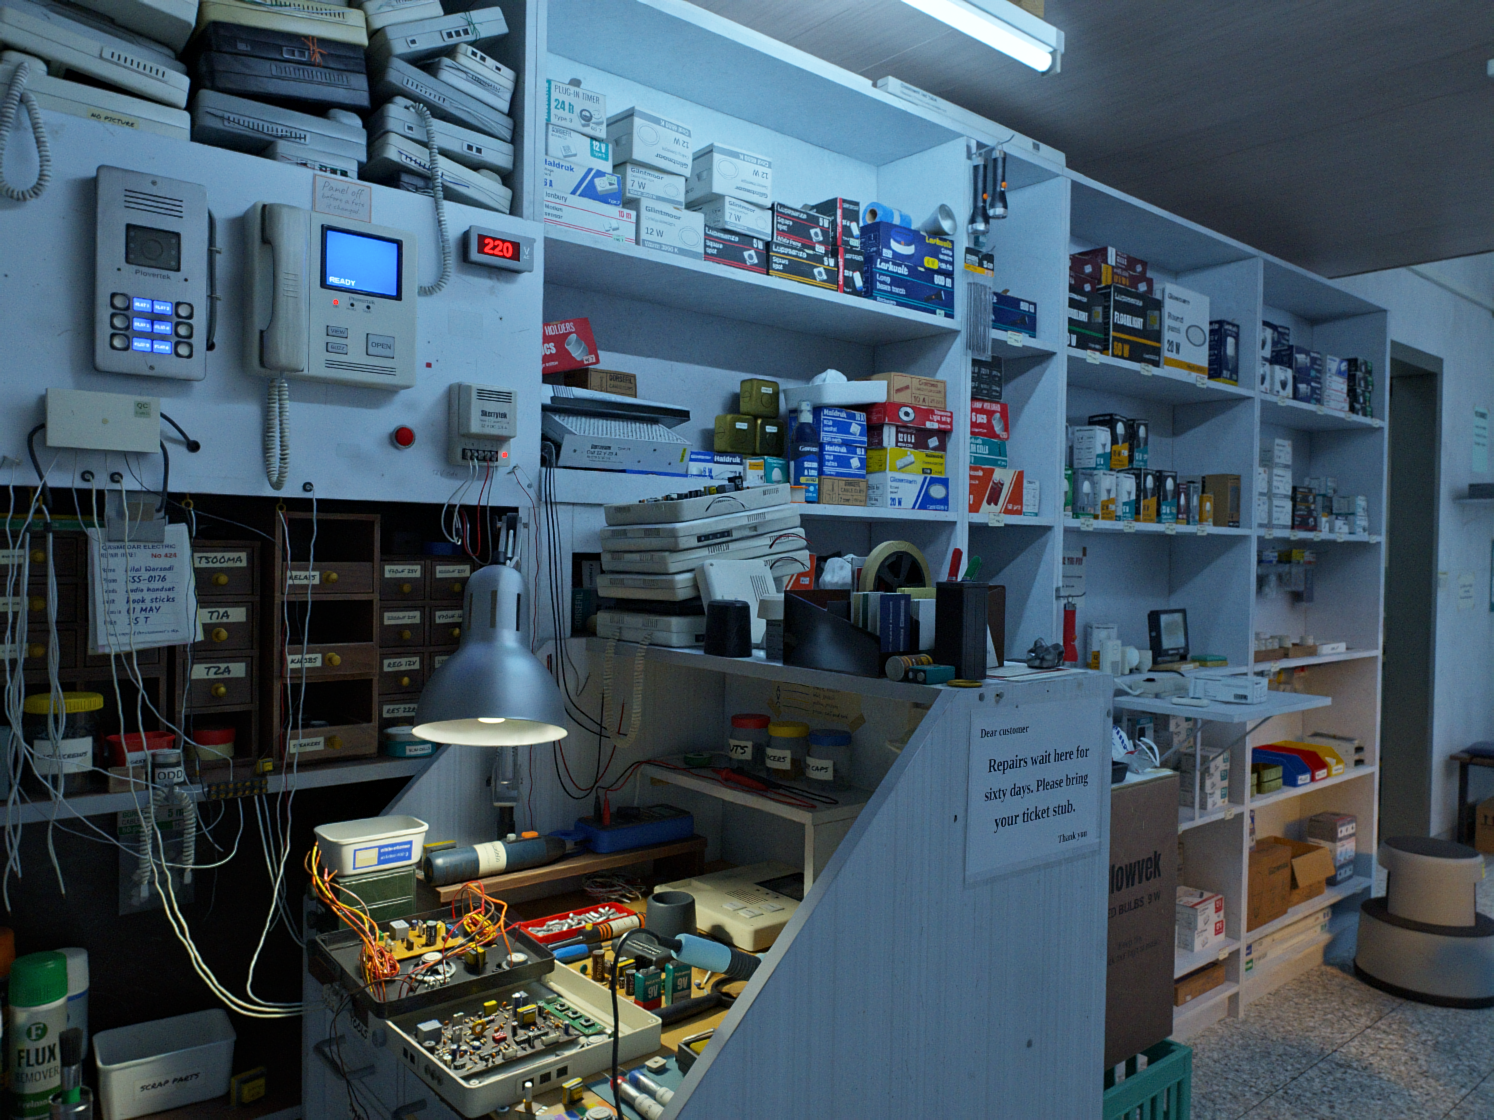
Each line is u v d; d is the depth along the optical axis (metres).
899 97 2.154
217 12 1.278
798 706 1.606
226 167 1.268
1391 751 4.661
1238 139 2.523
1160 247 2.881
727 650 1.325
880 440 2.048
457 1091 0.953
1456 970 3.069
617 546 1.524
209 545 1.342
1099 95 2.296
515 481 1.520
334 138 1.367
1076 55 2.114
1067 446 2.564
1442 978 3.078
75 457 1.166
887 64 2.169
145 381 1.219
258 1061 1.457
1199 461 3.075
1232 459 3.001
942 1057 1.046
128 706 1.425
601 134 1.623
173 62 1.291
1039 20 1.768
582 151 1.612
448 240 1.432
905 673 1.105
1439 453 4.564
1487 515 5.029
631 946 1.307
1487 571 5.048
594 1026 1.110
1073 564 2.825
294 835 1.567
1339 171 2.717
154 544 1.237
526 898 1.522
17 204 1.137
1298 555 3.514
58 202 1.160
